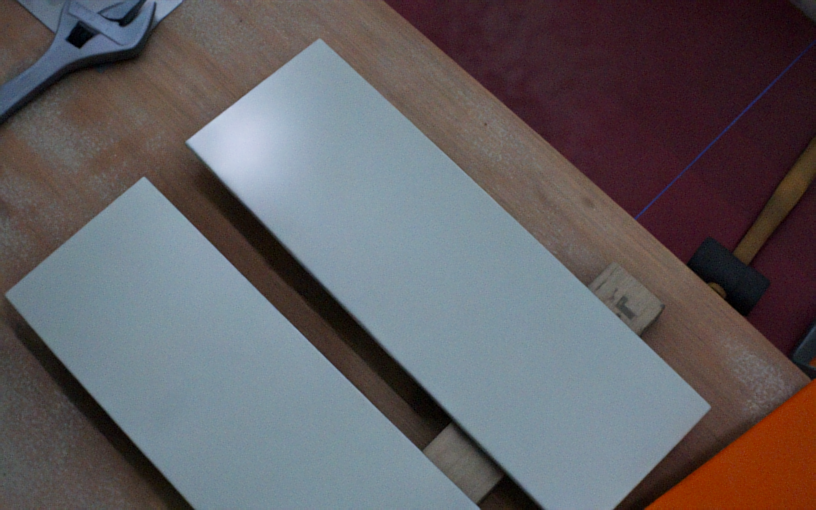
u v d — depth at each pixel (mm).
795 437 557
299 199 625
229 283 605
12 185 654
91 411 604
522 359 594
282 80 653
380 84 685
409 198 627
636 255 647
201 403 580
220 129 640
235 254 641
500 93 1586
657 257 647
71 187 654
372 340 624
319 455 572
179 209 651
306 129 642
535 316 603
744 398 617
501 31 1625
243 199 624
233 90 681
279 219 620
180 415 577
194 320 597
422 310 603
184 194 654
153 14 690
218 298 602
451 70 690
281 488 565
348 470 569
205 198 654
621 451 576
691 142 1566
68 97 677
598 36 1627
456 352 594
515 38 1621
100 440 598
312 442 574
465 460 581
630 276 622
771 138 1572
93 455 595
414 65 691
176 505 586
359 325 627
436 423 607
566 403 585
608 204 659
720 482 548
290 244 615
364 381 615
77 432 599
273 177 630
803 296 1482
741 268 1437
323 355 620
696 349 627
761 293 1422
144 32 680
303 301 631
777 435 557
